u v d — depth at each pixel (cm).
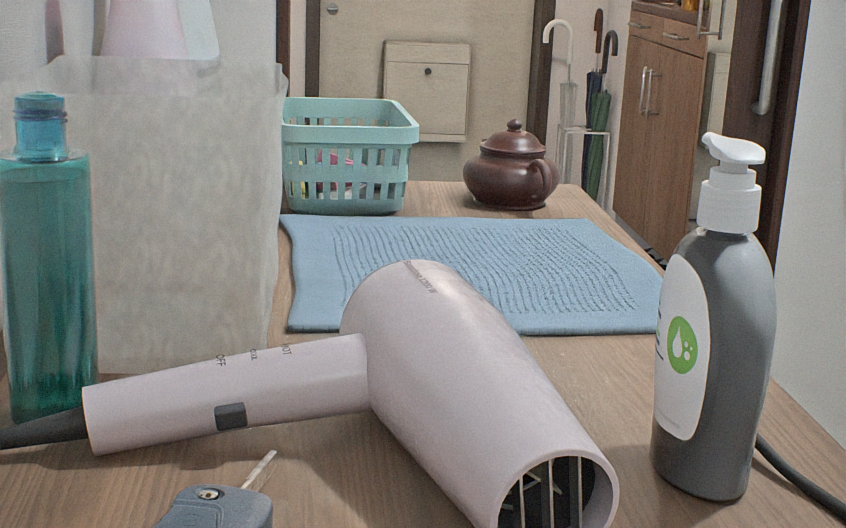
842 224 200.7
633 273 81.8
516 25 438.5
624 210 390.0
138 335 66.7
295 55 420.3
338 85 439.4
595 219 99.4
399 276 54.3
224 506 43.7
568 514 45.6
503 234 91.6
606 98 408.8
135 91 76.9
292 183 100.7
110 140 77.6
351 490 49.3
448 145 449.7
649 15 364.3
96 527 45.4
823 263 202.5
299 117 107.5
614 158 411.9
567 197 107.5
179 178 79.3
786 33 193.6
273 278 78.7
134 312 70.6
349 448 53.3
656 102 355.2
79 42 90.3
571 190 110.6
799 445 55.7
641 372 64.3
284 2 181.5
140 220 79.0
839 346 207.4
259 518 43.1
